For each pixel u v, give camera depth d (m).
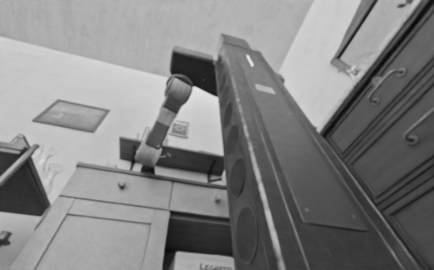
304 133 0.353
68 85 1.877
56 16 2.127
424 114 0.515
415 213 0.493
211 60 0.868
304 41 2.082
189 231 0.878
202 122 1.986
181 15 2.132
